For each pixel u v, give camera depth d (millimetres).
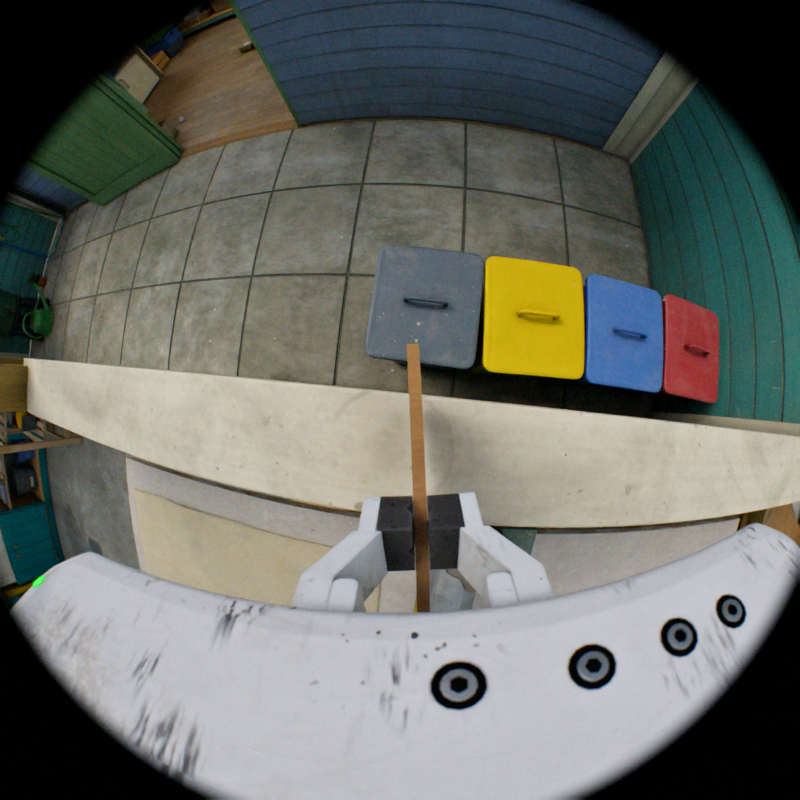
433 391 1240
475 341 765
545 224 1175
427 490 197
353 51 778
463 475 195
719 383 710
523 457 191
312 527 414
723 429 171
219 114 1345
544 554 382
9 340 1331
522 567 61
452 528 78
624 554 368
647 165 950
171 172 1380
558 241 1171
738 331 608
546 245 1178
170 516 441
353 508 203
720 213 587
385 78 945
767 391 485
